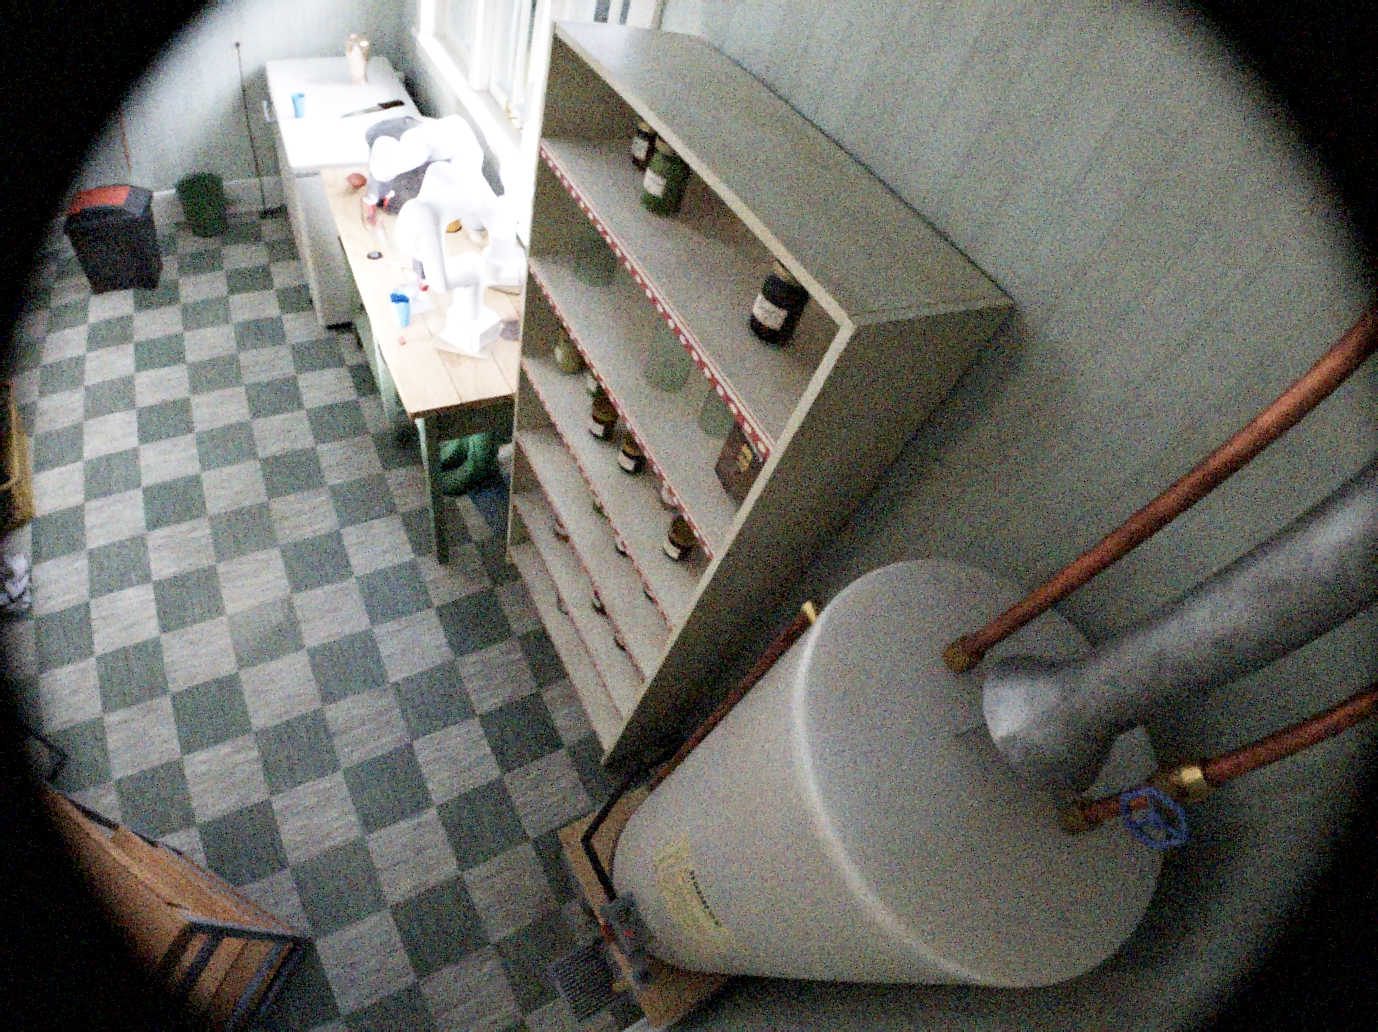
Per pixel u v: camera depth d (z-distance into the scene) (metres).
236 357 2.701
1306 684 0.660
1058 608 0.937
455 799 1.962
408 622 2.253
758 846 0.700
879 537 1.218
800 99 1.063
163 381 2.516
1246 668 0.411
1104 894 0.569
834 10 0.943
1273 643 0.387
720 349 0.948
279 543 2.275
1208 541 0.729
